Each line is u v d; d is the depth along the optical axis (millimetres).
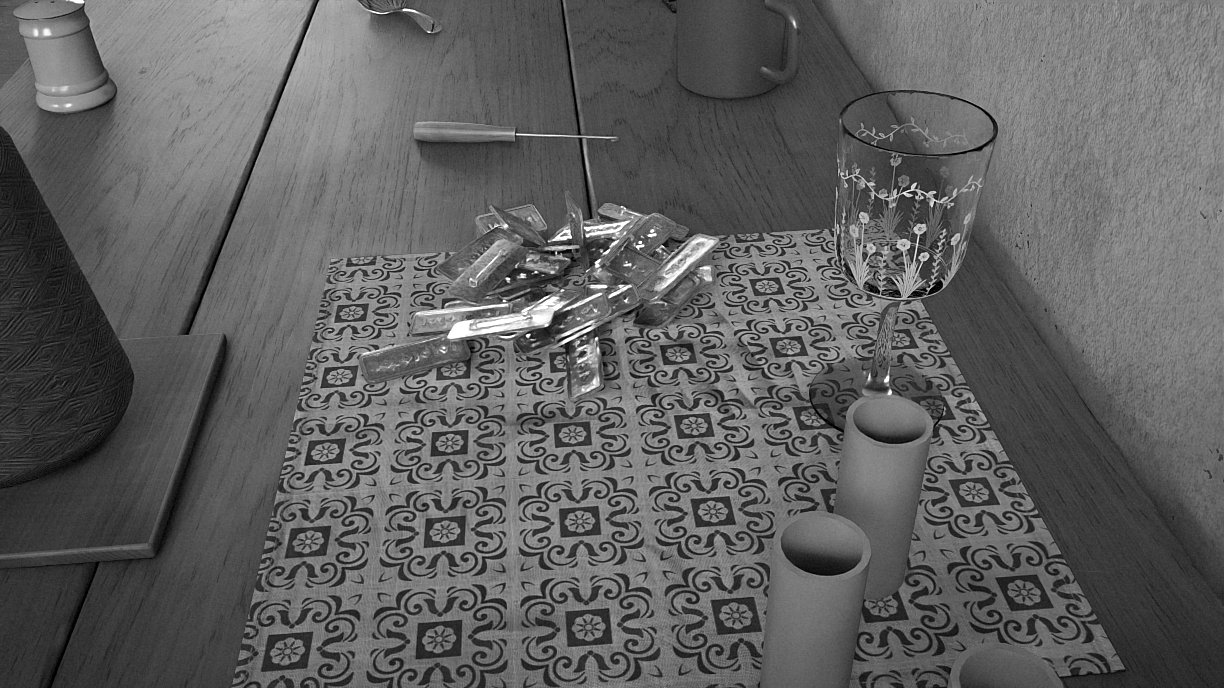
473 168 772
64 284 482
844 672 386
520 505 500
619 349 595
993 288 636
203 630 448
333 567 472
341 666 431
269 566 474
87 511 493
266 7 1050
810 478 511
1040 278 644
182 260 680
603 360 587
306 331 616
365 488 512
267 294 648
